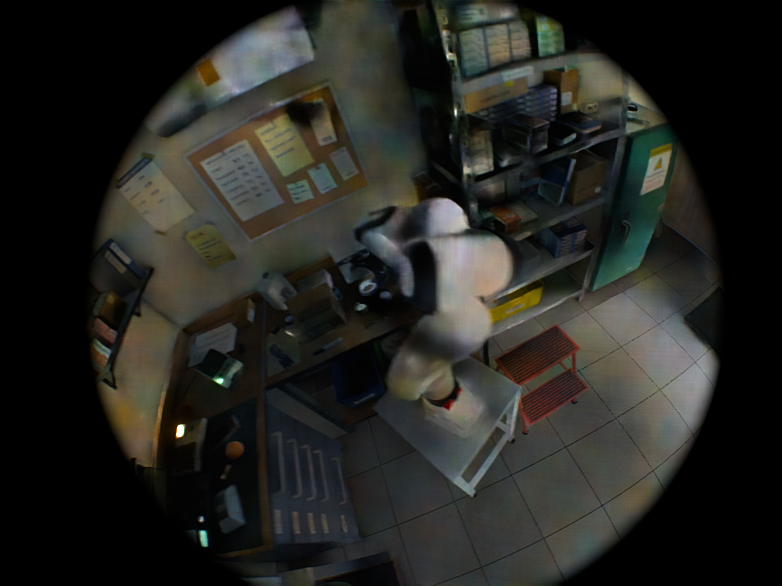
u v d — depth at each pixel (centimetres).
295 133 104.4
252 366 122.6
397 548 131.4
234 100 90.3
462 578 115.6
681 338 153.6
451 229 46.8
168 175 98.1
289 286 136.7
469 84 77.3
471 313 45.1
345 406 177.1
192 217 112.7
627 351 160.8
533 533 120.2
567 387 136.3
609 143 117.6
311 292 124.1
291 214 126.6
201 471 95.2
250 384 116.4
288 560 133.2
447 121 101.4
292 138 105.3
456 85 76.2
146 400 108.2
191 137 92.8
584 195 127.1
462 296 43.3
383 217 61.0
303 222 132.5
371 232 70.6
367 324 117.3
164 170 96.2
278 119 99.0
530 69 78.2
